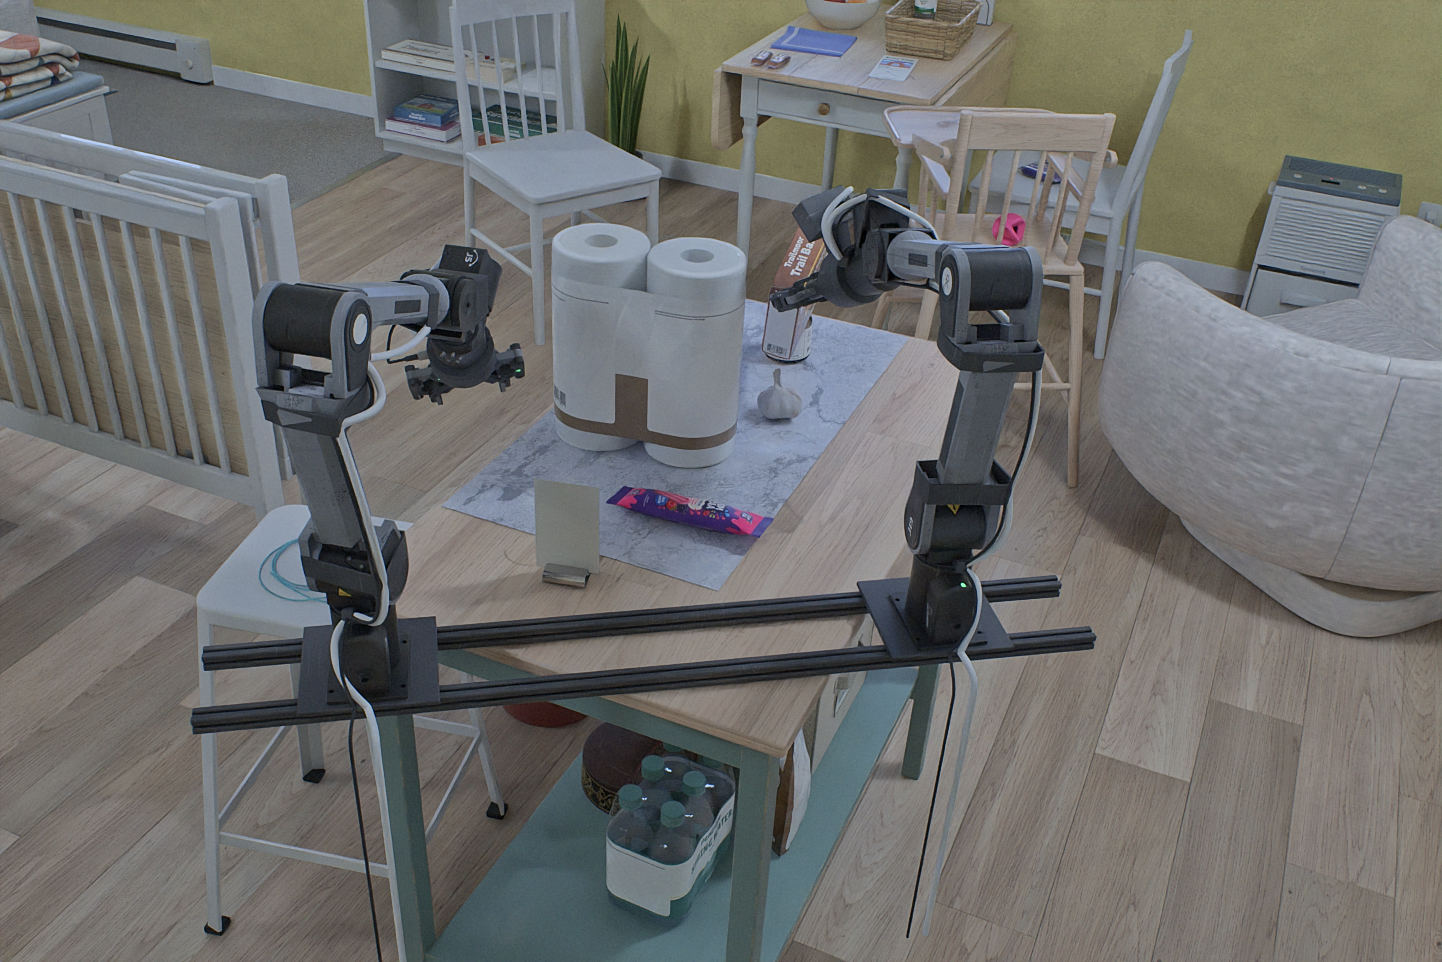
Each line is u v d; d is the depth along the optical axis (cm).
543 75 496.0
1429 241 331.0
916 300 361.1
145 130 529.1
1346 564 283.8
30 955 215.4
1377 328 330.0
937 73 383.0
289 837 237.9
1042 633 152.1
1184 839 247.4
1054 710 274.8
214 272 253.8
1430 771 265.2
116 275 265.1
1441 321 327.2
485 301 147.5
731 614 152.8
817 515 173.2
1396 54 396.3
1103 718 273.5
